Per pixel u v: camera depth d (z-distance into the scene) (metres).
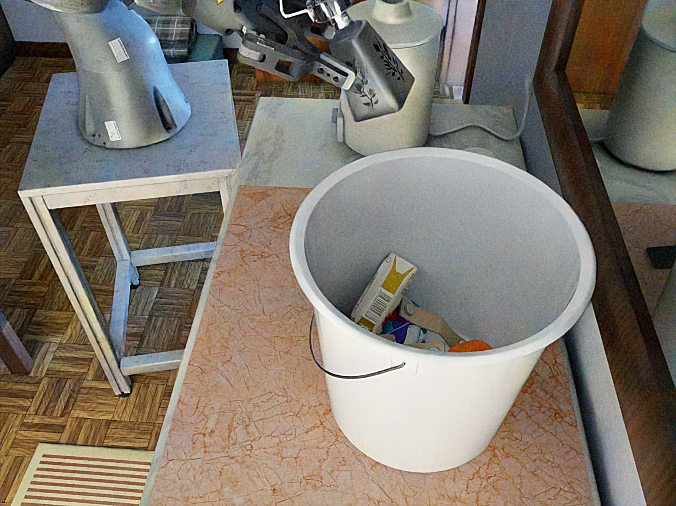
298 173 1.063
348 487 0.681
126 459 1.616
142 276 2.067
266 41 0.550
